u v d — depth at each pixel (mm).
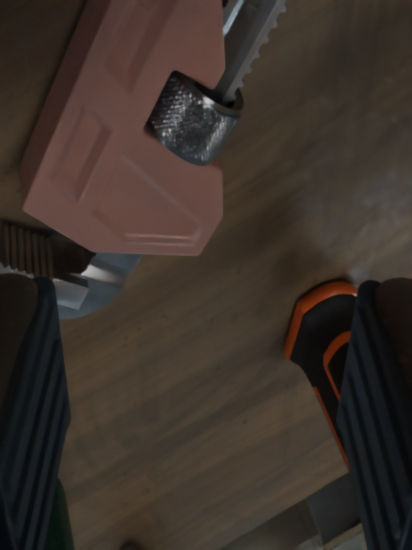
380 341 80
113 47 173
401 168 278
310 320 305
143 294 268
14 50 182
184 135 186
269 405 369
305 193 266
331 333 301
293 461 430
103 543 404
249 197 255
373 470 82
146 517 403
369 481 82
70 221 199
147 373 305
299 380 363
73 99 175
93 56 169
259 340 322
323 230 285
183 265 266
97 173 191
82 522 376
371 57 232
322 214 278
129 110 181
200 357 313
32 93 193
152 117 188
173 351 301
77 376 287
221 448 380
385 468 76
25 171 196
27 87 191
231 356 322
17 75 187
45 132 187
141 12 169
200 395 335
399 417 73
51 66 190
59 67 191
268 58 216
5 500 68
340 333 300
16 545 72
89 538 393
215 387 335
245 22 180
